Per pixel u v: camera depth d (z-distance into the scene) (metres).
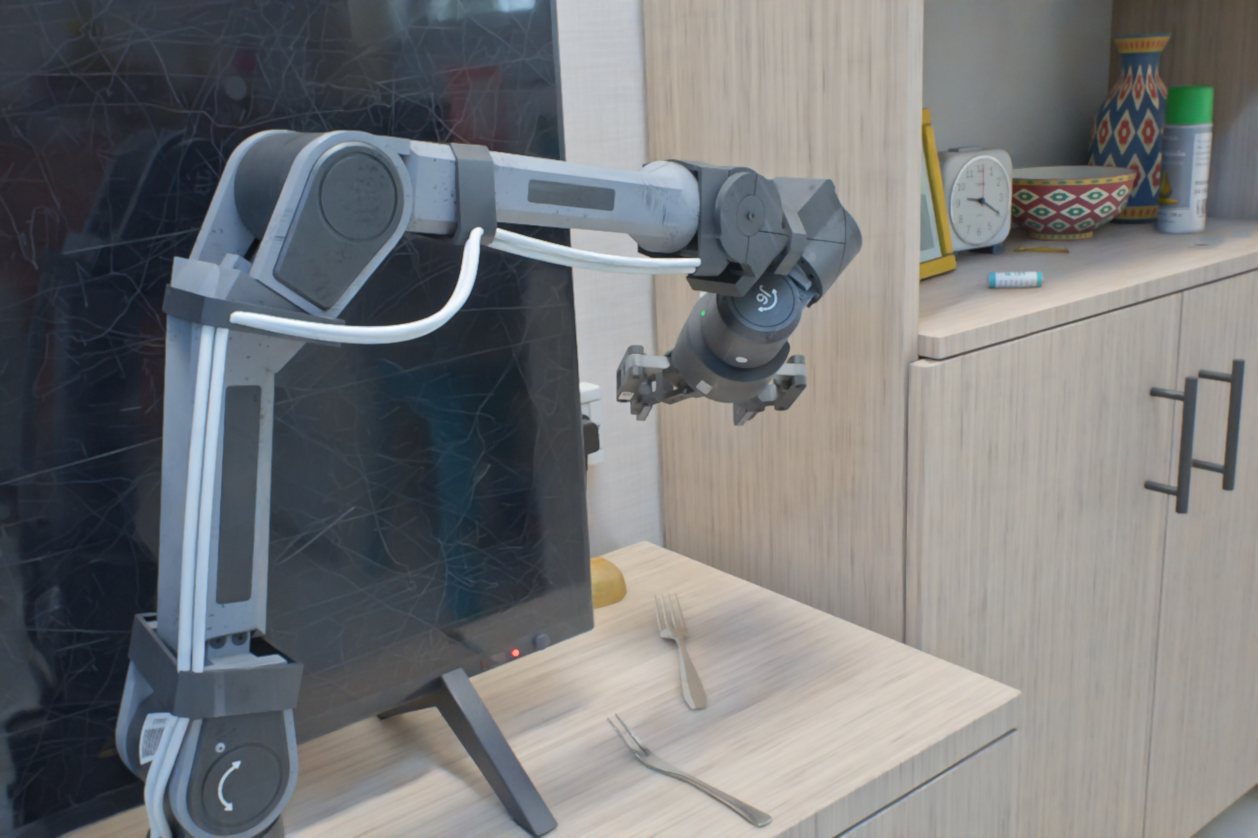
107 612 0.680
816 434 1.086
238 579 0.596
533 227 0.810
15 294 0.622
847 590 1.096
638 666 0.986
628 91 1.172
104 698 0.687
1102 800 1.302
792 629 1.036
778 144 1.050
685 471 1.240
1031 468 1.102
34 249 0.624
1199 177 1.423
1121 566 1.237
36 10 0.605
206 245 0.613
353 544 0.769
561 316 0.838
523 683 0.968
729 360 0.849
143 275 0.659
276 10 0.679
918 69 0.940
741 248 0.765
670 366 0.914
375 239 0.591
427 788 0.832
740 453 1.169
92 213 0.638
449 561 0.816
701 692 0.933
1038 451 1.104
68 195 0.629
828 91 0.996
